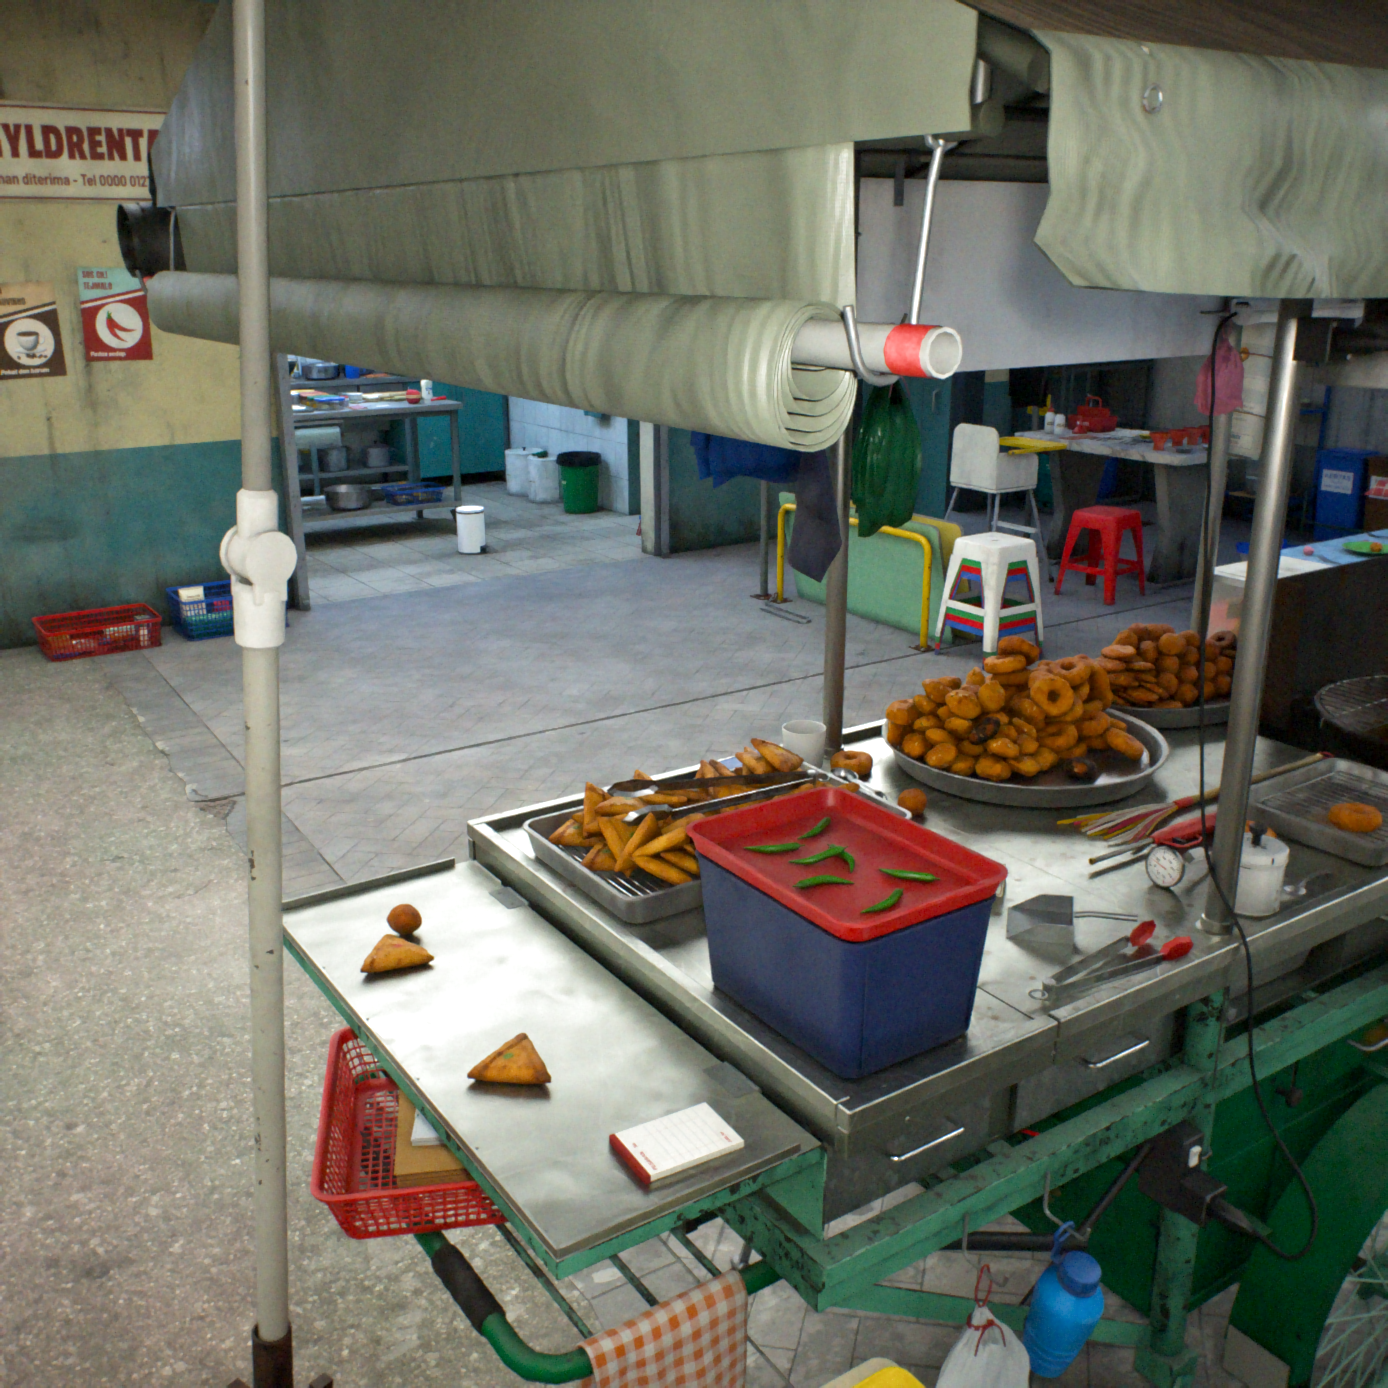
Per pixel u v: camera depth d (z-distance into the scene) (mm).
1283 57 743
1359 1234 1894
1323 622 2504
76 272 6344
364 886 1903
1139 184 666
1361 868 1881
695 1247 1534
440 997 1628
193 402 6776
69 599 6686
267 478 1207
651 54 877
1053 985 1546
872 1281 1477
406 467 10718
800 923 1396
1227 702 2481
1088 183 650
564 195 1001
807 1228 1419
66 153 6197
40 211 6201
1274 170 723
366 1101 1797
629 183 927
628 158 918
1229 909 1661
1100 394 10367
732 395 785
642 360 856
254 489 1204
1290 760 2276
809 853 1531
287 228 1497
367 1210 1590
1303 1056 1889
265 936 1344
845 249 765
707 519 8679
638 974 1646
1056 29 652
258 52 1095
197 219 1763
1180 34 737
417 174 1192
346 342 1267
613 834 1817
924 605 6475
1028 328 2337
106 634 6465
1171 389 9959
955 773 2133
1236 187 713
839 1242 1452
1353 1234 1886
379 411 8635
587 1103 1426
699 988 1550
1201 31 770
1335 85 743
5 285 6197
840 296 778
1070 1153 1614
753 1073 1467
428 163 1170
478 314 1042
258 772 1287
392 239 1272
